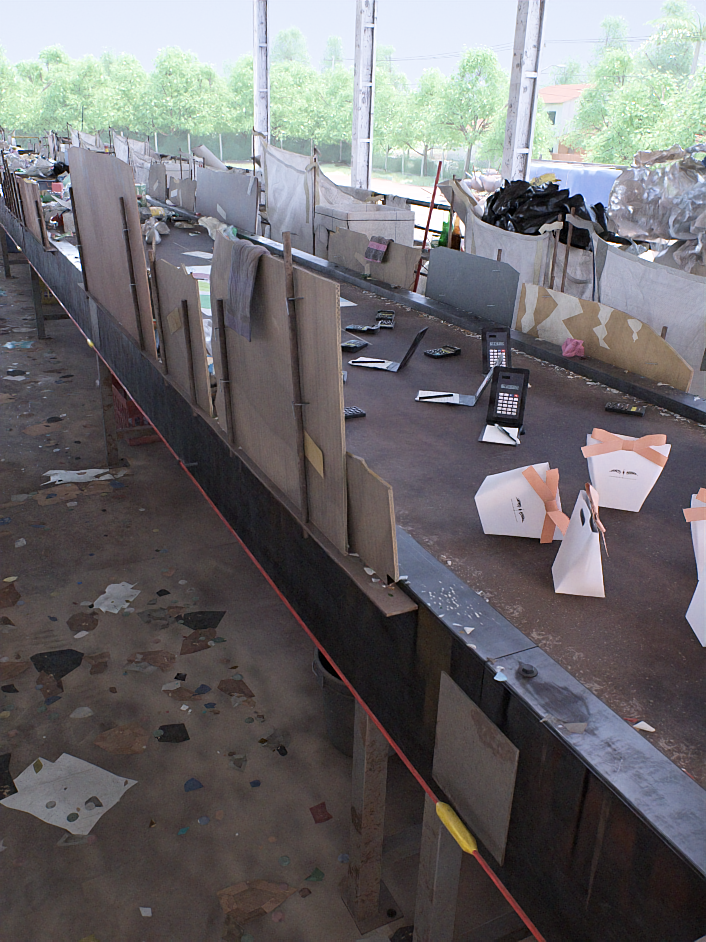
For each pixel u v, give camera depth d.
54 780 2.010
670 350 2.291
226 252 1.583
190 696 2.317
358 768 1.535
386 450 1.850
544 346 2.643
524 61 15.447
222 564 3.015
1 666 2.416
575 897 0.966
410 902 1.727
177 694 2.322
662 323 3.365
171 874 1.773
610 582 1.338
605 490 1.601
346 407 2.083
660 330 3.375
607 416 2.120
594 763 0.904
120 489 3.593
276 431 1.529
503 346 2.451
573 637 1.189
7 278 8.063
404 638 1.273
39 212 4.317
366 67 21.200
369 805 1.552
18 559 3.003
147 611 2.708
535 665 1.067
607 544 1.461
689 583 1.343
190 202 6.272
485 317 3.062
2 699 2.284
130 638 2.569
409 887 1.761
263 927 1.663
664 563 1.403
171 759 2.090
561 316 2.673
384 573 1.262
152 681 2.377
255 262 1.398
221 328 1.673
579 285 4.092
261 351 1.515
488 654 1.086
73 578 2.892
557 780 0.963
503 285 2.949
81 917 1.671
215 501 2.169
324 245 6.432
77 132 14.753
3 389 4.840
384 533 1.218
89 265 3.165
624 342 2.441
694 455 1.880
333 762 2.098
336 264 4.051
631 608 1.267
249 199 5.154
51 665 2.426
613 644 1.176
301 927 1.665
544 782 0.988
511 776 1.044
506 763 1.050
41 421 4.356
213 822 1.907
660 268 3.378
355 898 1.657
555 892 1.002
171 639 2.571
